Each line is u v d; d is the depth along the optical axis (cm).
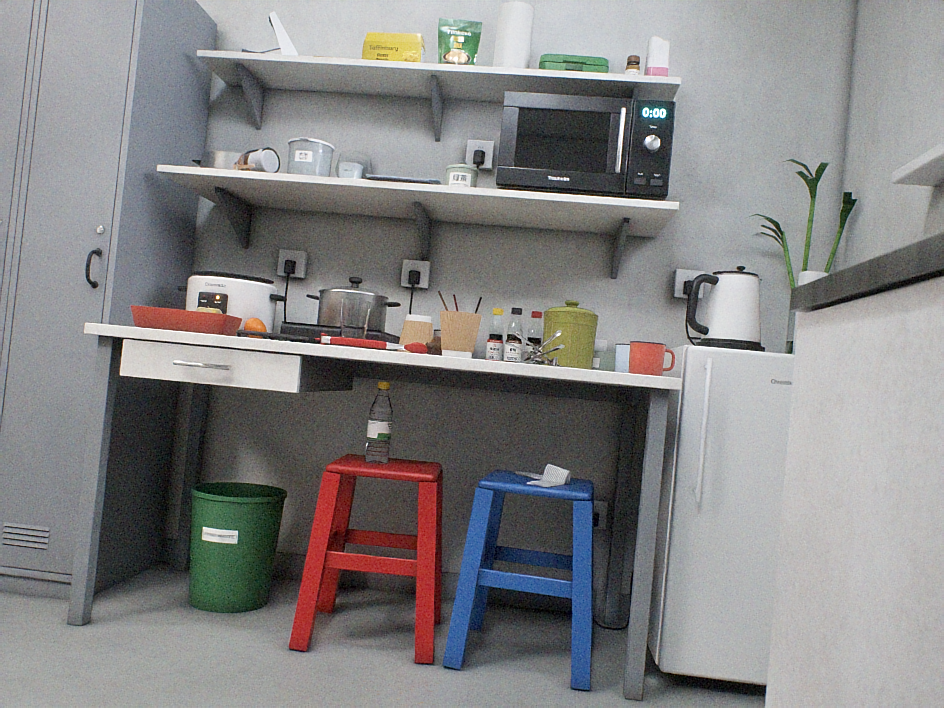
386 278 250.0
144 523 238.6
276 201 241.9
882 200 207.0
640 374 176.8
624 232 221.6
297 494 250.2
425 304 248.5
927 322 65.2
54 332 210.1
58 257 210.8
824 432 86.1
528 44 233.7
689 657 184.3
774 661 95.5
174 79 231.6
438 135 247.6
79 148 211.3
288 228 253.6
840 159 238.1
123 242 212.3
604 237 244.0
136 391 226.5
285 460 250.9
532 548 242.6
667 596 185.7
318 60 229.8
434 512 190.0
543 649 205.2
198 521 211.2
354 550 247.8
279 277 253.3
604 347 235.5
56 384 209.5
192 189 236.1
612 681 187.2
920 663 61.2
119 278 212.0
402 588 245.1
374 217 251.1
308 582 188.6
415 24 252.1
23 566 208.5
